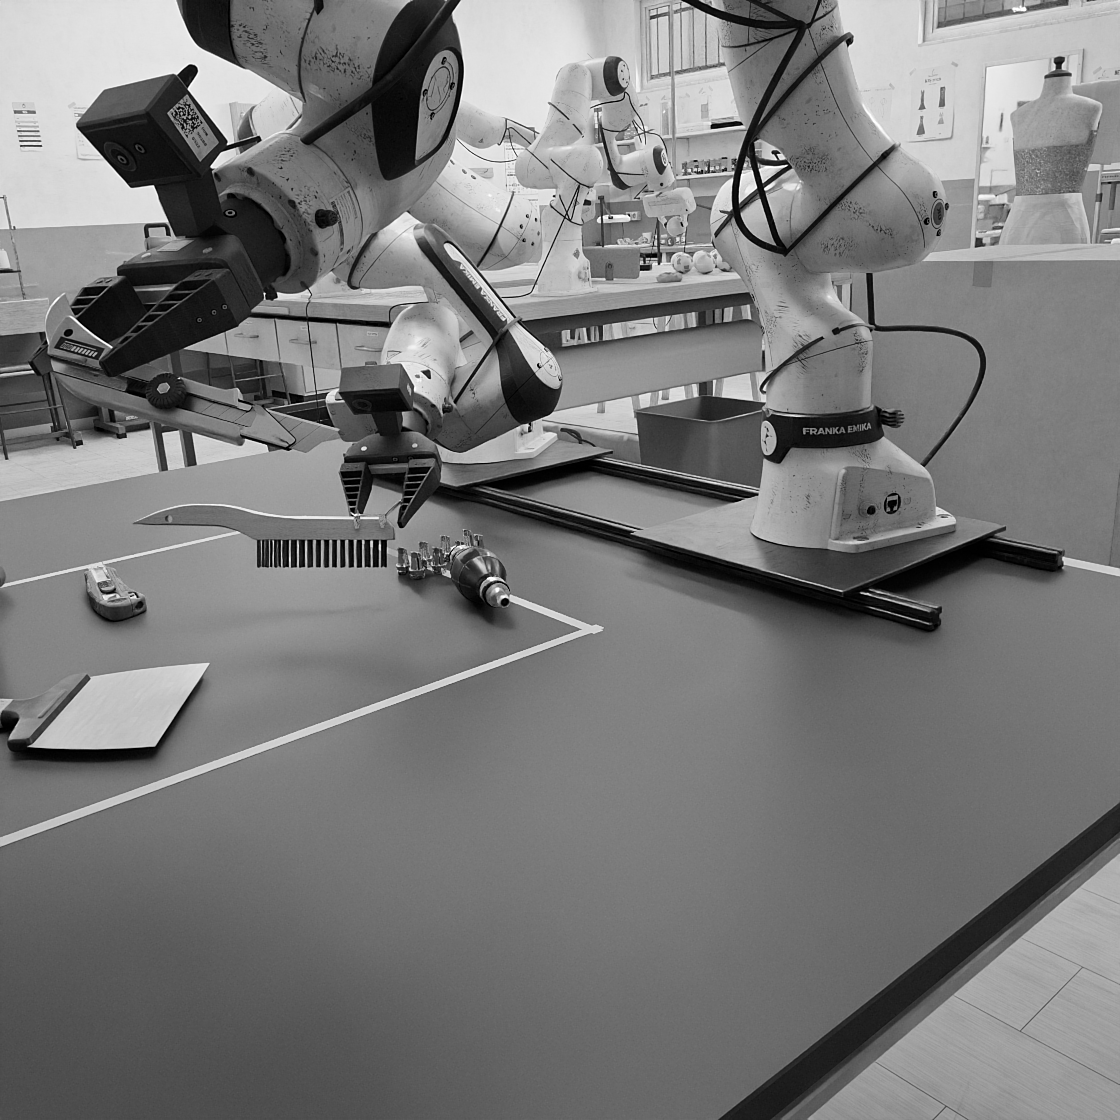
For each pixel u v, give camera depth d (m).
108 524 1.491
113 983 0.569
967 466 3.334
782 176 1.085
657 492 1.505
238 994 0.556
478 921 0.603
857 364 1.102
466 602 1.110
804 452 1.126
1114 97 5.678
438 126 0.686
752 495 1.404
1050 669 0.882
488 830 0.693
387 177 0.689
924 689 0.859
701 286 3.147
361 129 0.657
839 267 1.071
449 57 0.654
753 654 0.943
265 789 0.759
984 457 3.284
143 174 0.616
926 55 6.690
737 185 0.944
